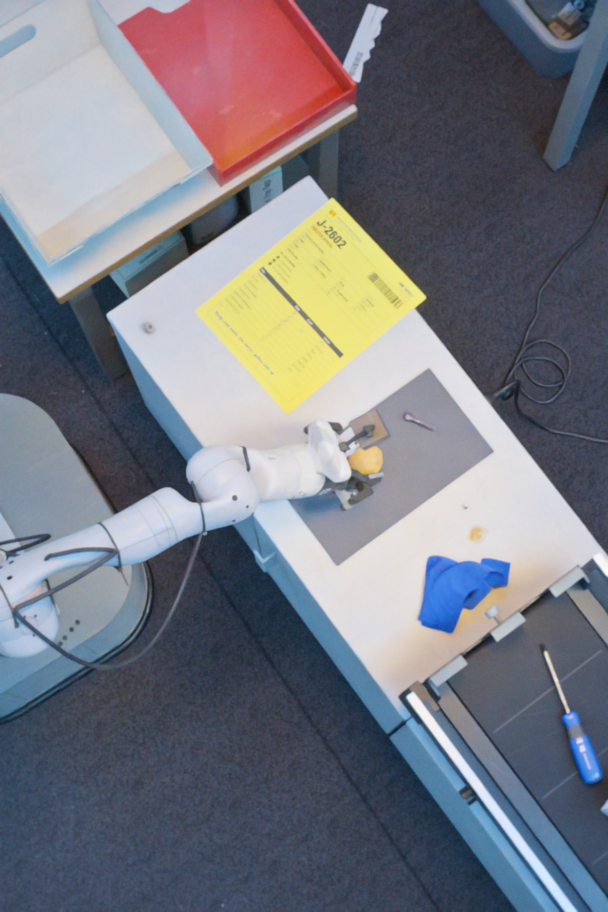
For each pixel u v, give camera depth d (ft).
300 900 8.892
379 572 7.334
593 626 6.883
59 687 9.099
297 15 7.774
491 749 6.767
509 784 6.733
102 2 8.016
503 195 9.847
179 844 8.970
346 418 7.502
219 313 7.625
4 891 8.917
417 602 7.300
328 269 7.671
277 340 7.592
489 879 8.907
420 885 8.904
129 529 6.310
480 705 6.808
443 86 10.020
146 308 7.636
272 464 6.675
